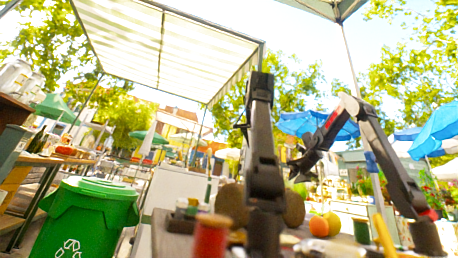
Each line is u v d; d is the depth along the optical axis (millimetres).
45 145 2395
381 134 616
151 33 2681
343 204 2781
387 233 334
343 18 1464
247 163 1585
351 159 9199
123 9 2414
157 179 1389
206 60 3027
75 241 1087
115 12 2485
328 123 809
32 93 1827
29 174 3683
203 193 1432
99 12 2559
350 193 3702
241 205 521
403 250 474
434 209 2452
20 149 1161
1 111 1807
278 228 322
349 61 1272
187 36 2601
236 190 550
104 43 3298
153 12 2364
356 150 9183
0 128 1734
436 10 6287
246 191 359
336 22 1510
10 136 1127
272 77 684
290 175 869
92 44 3417
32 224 2296
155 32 2645
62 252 1042
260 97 617
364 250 391
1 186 1569
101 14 2585
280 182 375
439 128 2482
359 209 2543
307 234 601
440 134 2409
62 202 1190
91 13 2629
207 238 244
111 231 1219
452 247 1893
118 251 2194
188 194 1398
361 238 507
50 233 1096
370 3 6629
